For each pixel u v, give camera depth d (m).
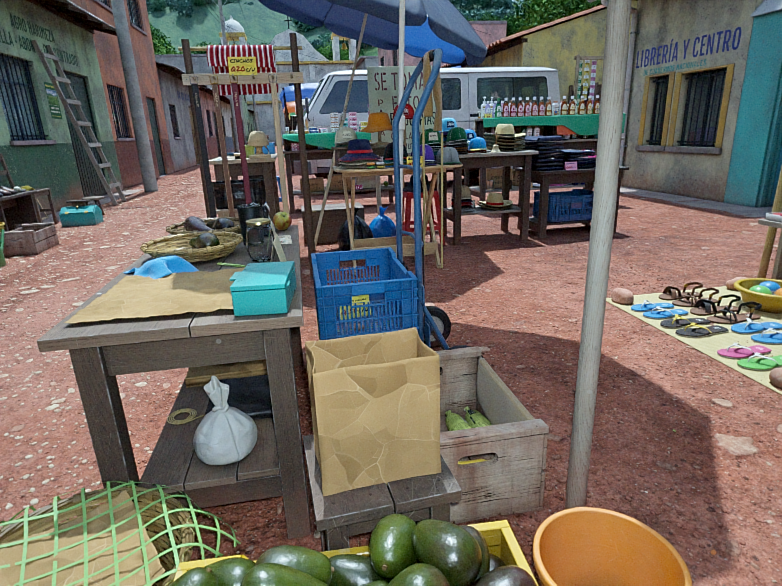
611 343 2.273
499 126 4.278
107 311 1.071
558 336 2.374
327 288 1.653
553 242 4.251
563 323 2.530
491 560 0.840
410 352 1.012
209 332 1.008
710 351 2.156
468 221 5.375
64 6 7.233
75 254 4.481
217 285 1.229
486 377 1.577
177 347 1.063
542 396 1.852
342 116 3.906
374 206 6.657
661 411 1.733
